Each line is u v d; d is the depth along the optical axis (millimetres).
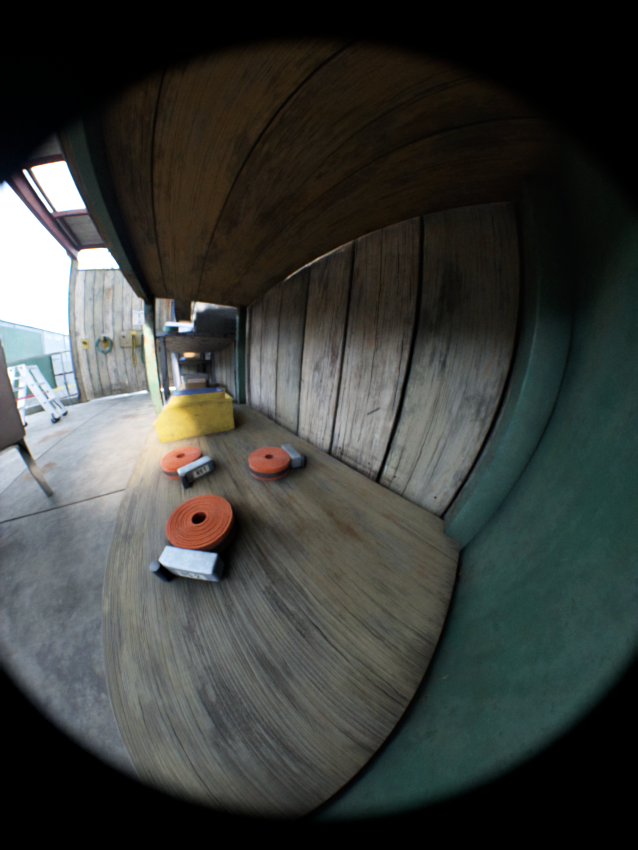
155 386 584
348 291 345
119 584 81
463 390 224
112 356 1641
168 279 359
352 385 408
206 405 480
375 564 180
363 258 283
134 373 2041
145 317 442
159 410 630
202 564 129
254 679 52
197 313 698
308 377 531
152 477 268
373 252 260
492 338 166
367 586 151
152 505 206
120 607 60
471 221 105
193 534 159
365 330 342
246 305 740
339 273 343
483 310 162
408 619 107
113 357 1661
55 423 658
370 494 322
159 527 175
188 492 260
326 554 194
